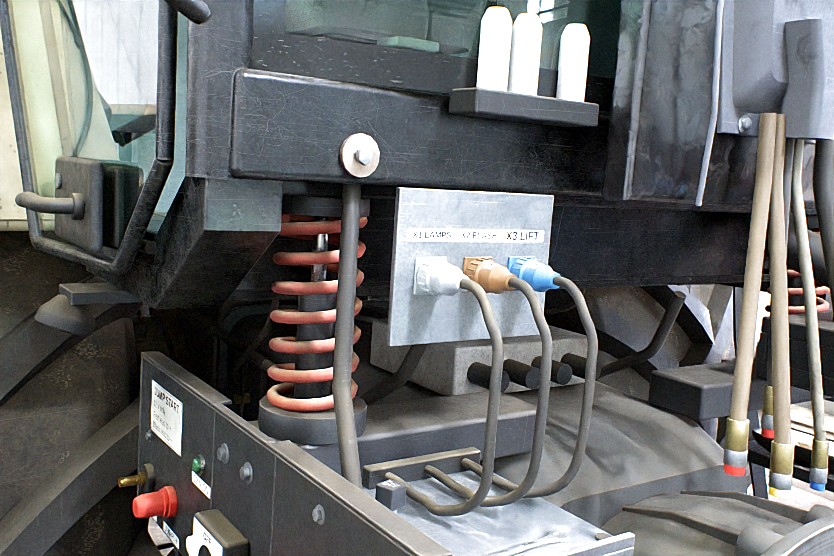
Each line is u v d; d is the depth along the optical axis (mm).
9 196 1358
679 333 2587
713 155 1164
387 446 1171
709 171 1167
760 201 1147
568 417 1558
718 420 2639
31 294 1593
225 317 2245
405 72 1010
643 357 1838
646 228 1611
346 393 1019
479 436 1267
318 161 968
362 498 882
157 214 1389
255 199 963
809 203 1329
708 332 2566
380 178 1020
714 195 1189
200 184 940
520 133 1136
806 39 1114
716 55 1080
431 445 1216
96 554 1625
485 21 1019
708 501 1336
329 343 1105
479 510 1068
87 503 1529
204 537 1114
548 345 994
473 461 1207
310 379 1105
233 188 946
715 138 1159
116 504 1652
